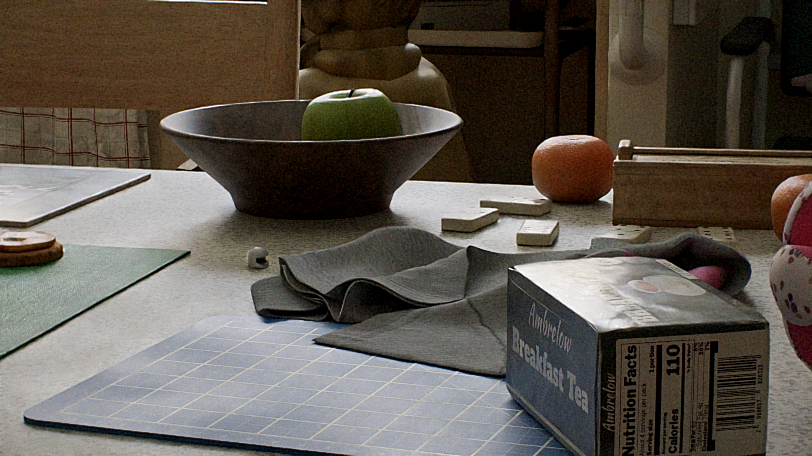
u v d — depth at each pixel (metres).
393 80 2.467
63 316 1.126
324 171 1.377
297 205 1.412
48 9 1.961
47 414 0.931
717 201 1.381
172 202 1.488
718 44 3.293
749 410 0.845
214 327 1.096
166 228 1.389
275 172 1.380
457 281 1.162
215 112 1.529
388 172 1.403
